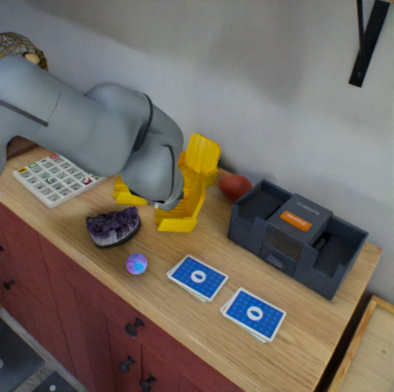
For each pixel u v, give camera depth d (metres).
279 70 0.745
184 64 0.879
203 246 0.728
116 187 0.829
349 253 0.675
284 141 0.814
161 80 0.946
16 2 1.160
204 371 0.650
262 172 0.889
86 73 1.111
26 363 0.622
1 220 0.942
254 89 0.799
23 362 0.622
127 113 0.491
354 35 0.634
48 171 0.843
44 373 1.362
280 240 0.744
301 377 0.543
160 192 0.567
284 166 0.844
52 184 0.809
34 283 1.026
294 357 0.567
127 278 0.652
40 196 0.776
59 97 0.418
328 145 0.756
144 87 0.993
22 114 0.389
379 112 0.667
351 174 0.755
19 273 1.068
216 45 0.805
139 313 0.697
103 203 0.796
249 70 0.785
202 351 0.576
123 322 0.765
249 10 0.725
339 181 0.778
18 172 0.829
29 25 1.174
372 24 0.606
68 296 0.897
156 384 0.821
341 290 0.676
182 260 0.686
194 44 0.837
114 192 0.817
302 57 0.706
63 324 1.037
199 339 0.576
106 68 1.048
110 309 0.774
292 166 0.831
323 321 0.621
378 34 0.607
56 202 0.771
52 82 0.416
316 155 0.783
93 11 0.977
